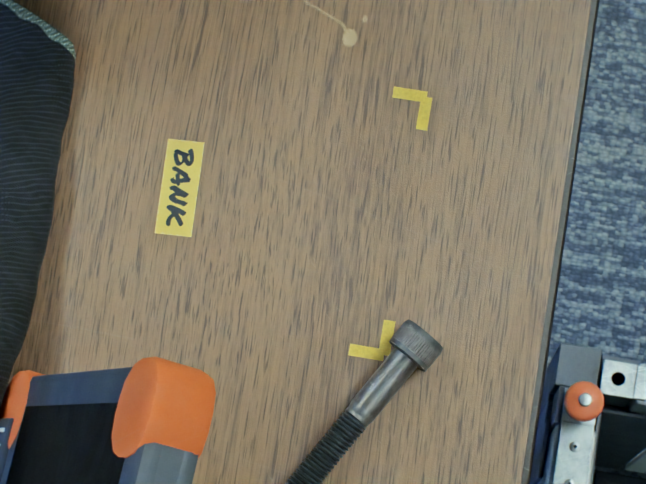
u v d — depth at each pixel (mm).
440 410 574
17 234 579
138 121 601
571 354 1020
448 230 588
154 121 601
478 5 605
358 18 606
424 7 606
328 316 583
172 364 449
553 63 600
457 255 586
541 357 577
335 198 592
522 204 589
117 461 451
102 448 465
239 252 589
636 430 1087
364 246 588
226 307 585
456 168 593
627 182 1350
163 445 441
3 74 599
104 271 589
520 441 571
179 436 443
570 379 1017
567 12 604
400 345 564
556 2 605
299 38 605
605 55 1374
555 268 584
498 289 583
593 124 1362
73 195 596
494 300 582
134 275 589
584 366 1018
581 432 1005
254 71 603
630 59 1373
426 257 586
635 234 1341
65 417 502
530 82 598
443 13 605
